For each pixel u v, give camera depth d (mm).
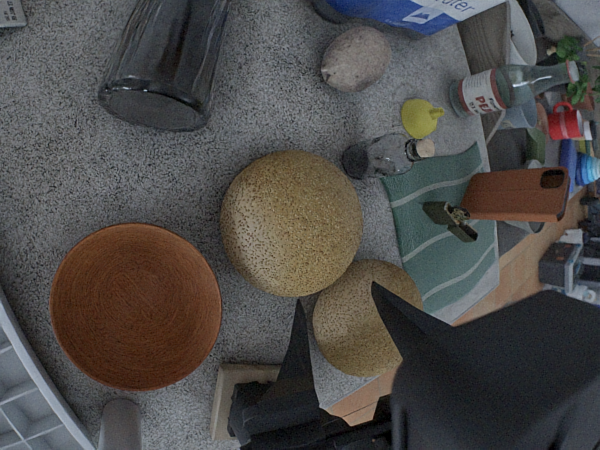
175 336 226
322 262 232
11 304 178
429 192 379
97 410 213
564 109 795
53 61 180
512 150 575
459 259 421
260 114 270
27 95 173
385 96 339
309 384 111
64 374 200
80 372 207
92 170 207
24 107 174
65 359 201
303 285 238
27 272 185
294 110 285
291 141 286
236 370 258
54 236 195
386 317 173
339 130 311
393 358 278
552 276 2494
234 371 256
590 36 753
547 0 475
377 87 332
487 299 2112
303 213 219
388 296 169
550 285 2707
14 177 176
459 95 379
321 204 224
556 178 317
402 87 351
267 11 263
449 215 348
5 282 176
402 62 350
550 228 2754
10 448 165
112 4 195
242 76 258
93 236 168
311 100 293
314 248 225
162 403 241
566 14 596
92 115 202
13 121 170
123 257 211
